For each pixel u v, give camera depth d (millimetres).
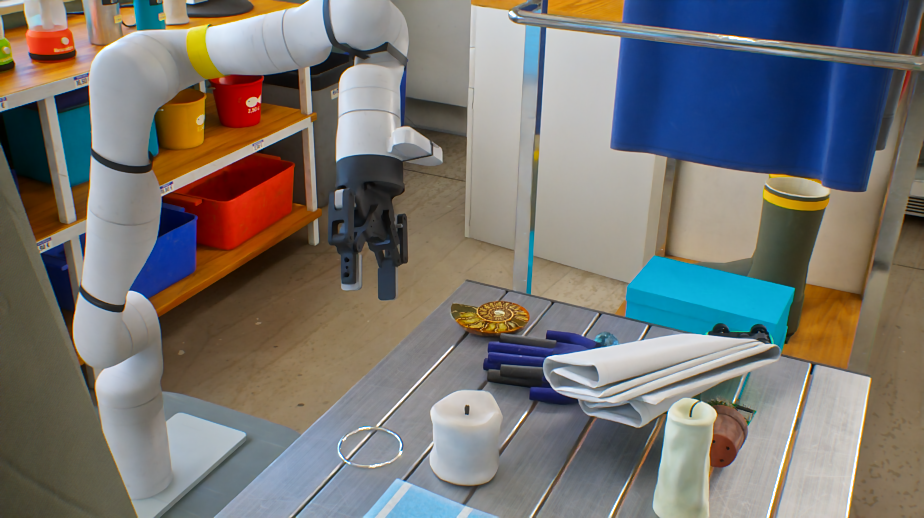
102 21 2244
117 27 2272
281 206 2942
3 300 177
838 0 1496
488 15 2820
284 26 1101
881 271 1291
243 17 2601
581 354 1035
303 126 2856
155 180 1264
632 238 2833
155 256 2458
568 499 946
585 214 2889
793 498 958
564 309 1297
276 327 2605
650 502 946
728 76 1583
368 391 1107
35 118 2243
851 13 1465
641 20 1608
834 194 2328
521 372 1113
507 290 1342
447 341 1213
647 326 1263
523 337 1180
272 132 2730
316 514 917
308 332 2585
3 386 177
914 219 3406
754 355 1080
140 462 1482
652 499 950
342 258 1004
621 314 2267
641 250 2831
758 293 1952
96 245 1285
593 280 2911
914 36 1604
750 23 1535
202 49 1177
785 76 1556
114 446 1468
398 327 2622
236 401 2286
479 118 2968
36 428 189
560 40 2724
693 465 895
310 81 3133
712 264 2349
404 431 1039
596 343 1165
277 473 970
